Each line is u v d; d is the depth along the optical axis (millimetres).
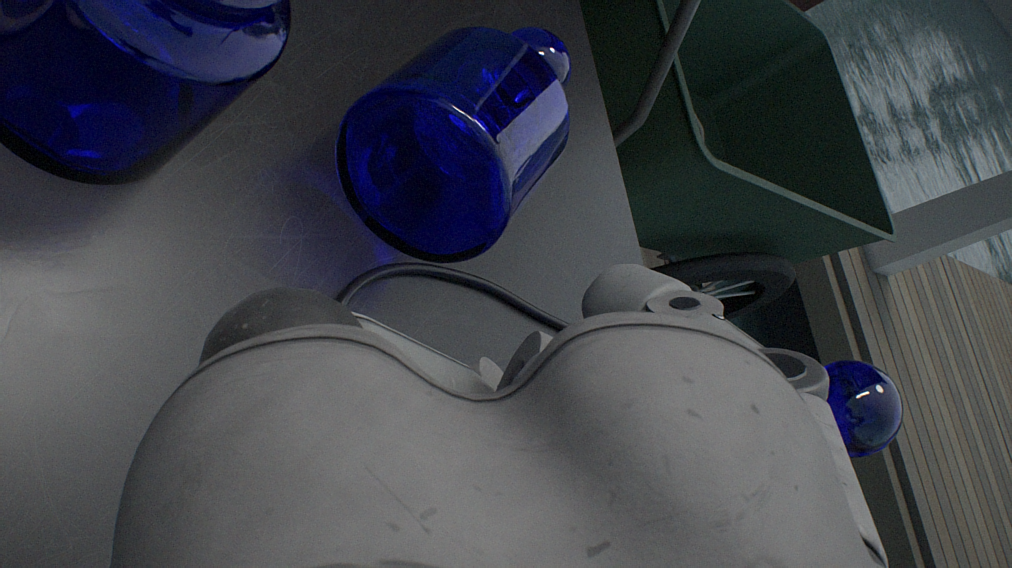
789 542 84
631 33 1462
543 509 87
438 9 648
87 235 386
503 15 713
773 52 2133
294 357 95
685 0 1025
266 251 455
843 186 2027
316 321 111
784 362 187
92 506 347
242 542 79
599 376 92
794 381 180
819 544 86
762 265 1731
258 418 89
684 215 1595
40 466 338
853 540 92
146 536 86
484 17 691
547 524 86
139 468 94
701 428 87
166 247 413
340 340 98
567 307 634
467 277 555
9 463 330
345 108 537
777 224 1716
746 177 1417
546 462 91
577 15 811
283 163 485
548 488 89
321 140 513
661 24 1414
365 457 85
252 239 451
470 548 80
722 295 1945
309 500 81
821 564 85
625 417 88
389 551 78
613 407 89
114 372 373
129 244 399
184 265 417
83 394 360
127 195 407
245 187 460
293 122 501
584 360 95
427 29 629
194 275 419
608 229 715
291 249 468
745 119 2210
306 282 467
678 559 83
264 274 449
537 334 147
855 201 2004
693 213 1589
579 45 792
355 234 506
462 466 88
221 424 90
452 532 81
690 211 1576
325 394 90
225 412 91
